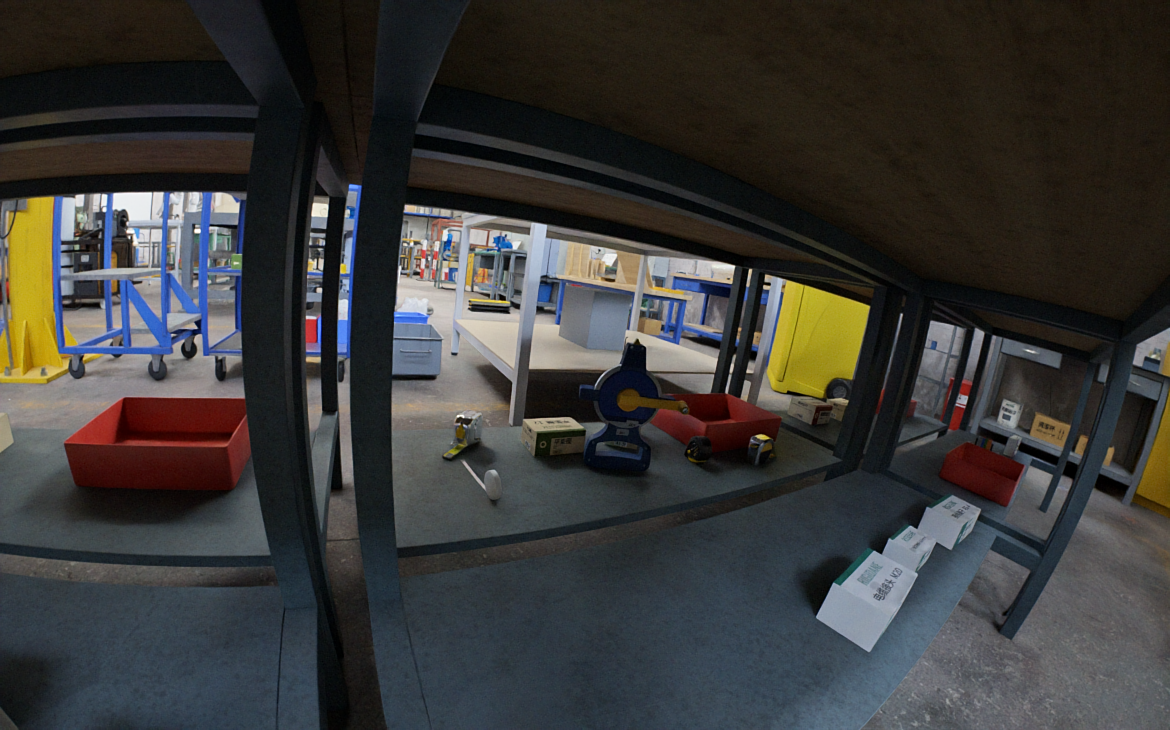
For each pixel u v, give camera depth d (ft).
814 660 1.307
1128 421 5.070
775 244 2.417
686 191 1.539
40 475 1.174
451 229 26.096
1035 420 6.575
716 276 18.172
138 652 0.752
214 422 2.217
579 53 0.807
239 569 2.021
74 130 0.672
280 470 1.103
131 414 1.889
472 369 7.693
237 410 2.285
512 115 1.150
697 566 1.899
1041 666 1.590
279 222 0.936
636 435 2.811
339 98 1.101
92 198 14.624
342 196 2.606
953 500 2.368
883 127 0.806
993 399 8.267
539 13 0.652
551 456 2.928
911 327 2.970
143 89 0.618
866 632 1.344
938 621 1.448
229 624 1.032
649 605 1.606
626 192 1.764
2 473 1.006
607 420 2.774
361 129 1.454
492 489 2.219
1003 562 2.937
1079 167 0.520
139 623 0.848
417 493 2.175
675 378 9.422
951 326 9.545
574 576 1.739
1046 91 0.387
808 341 9.179
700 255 4.333
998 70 0.415
